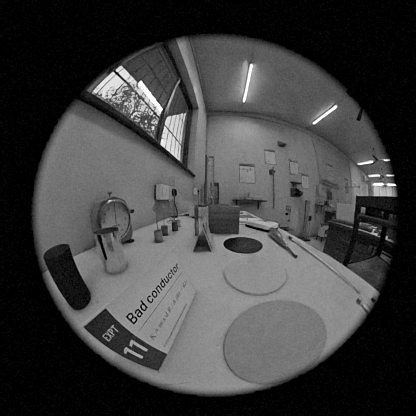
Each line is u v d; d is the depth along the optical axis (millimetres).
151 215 516
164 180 635
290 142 2018
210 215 377
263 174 2229
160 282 73
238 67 497
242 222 570
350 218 522
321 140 1805
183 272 111
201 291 120
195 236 349
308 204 2230
